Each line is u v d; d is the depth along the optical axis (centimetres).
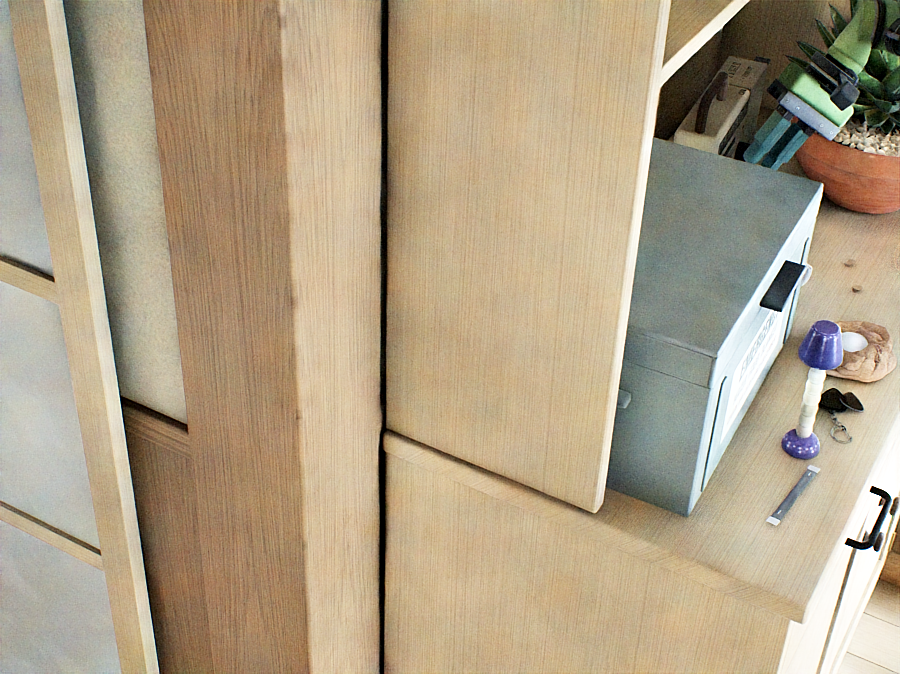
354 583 157.3
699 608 139.8
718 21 124.4
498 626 157.9
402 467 152.1
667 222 146.9
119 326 141.3
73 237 131.0
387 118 127.6
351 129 123.0
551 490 141.9
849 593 196.3
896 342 167.3
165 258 132.0
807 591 133.1
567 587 148.4
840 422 153.4
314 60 113.8
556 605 150.9
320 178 120.9
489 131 122.4
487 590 155.6
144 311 137.9
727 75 186.6
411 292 137.5
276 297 124.9
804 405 146.6
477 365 138.1
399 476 153.1
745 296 136.0
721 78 184.7
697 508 142.0
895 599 256.2
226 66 113.4
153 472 151.0
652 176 154.9
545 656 156.4
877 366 160.7
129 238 133.2
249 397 134.5
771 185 154.3
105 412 143.5
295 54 110.9
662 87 196.6
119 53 120.7
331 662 158.9
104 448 147.2
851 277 178.7
